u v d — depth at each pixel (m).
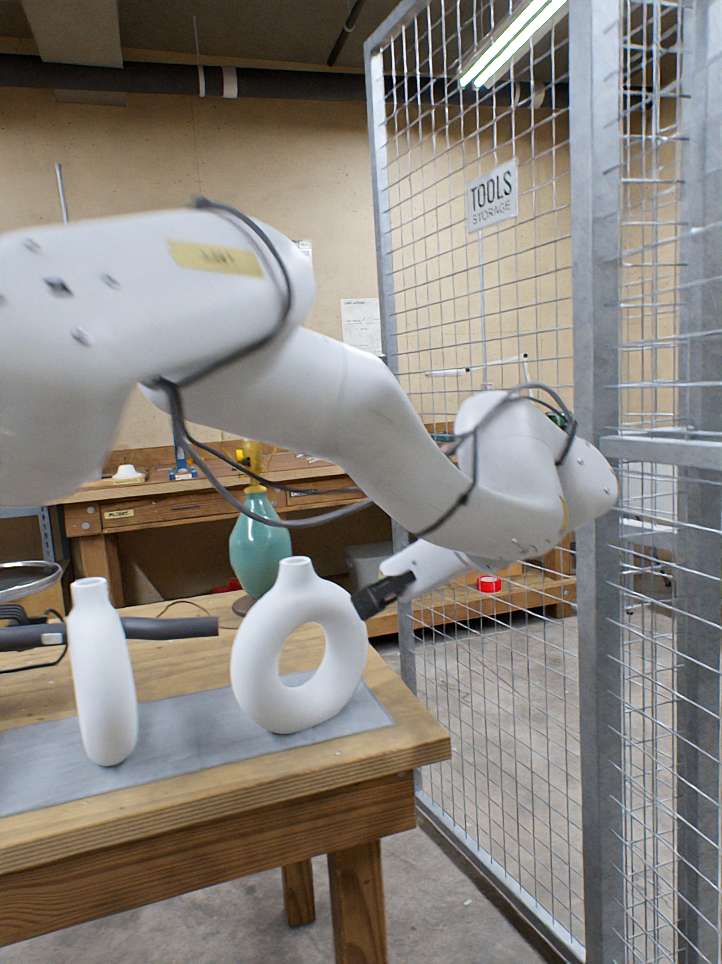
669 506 2.808
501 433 0.497
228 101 3.073
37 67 2.527
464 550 0.480
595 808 0.871
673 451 0.679
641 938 1.373
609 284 0.771
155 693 0.982
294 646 1.126
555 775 1.940
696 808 0.918
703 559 0.865
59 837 0.679
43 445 0.293
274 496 2.642
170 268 0.299
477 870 1.587
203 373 0.353
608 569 0.822
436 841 1.695
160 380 0.338
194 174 3.067
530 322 3.688
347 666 0.880
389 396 0.431
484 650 2.865
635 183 3.611
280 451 3.325
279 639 0.803
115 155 2.959
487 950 1.367
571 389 3.822
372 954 0.867
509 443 0.490
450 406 3.604
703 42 0.776
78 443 0.303
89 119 2.911
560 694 2.427
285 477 2.595
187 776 0.761
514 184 1.166
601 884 0.881
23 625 1.007
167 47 2.938
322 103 3.202
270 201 3.184
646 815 1.744
